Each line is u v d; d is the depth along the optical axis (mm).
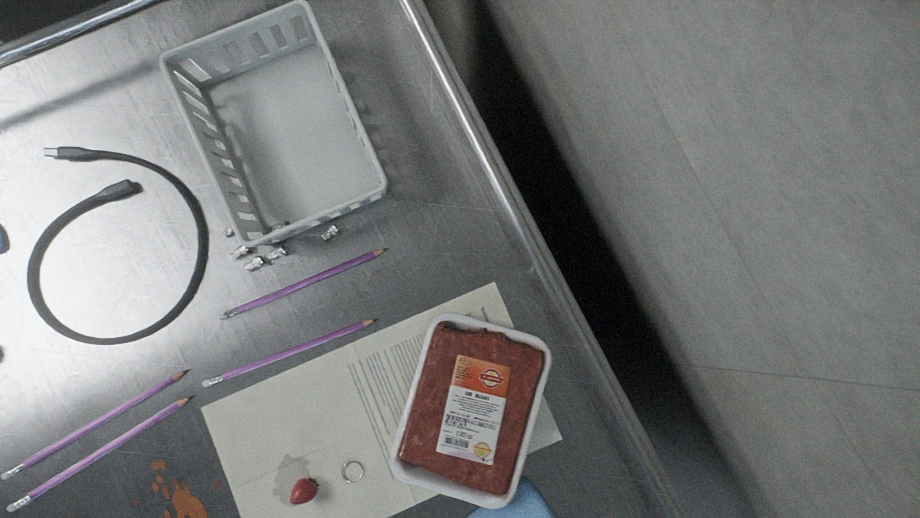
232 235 771
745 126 442
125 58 789
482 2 930
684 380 864
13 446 752
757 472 772
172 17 793
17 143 781
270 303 764
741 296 572
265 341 761
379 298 764
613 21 556
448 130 781
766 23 377
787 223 450
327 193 771
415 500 744
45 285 767
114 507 746
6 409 756
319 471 747
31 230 772
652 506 744
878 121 335
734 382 693
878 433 480
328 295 765
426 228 771
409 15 731
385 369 757
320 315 763
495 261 768
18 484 749
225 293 766
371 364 757
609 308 1073
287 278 767
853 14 319
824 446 571
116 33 791
